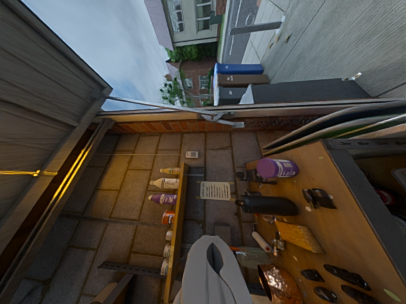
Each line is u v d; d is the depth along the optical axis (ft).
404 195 1.012
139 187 2.154
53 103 1.634
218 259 0.388
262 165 1.096
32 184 1.412
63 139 1.754
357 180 0.594
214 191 1.954
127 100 2.079
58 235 1.905
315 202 0.731
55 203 1.463
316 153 0.757
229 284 0.262
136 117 2.164
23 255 1.268
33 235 1.339
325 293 0.652
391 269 0.447
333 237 0.649
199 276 0.280
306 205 0.825
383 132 0.634
